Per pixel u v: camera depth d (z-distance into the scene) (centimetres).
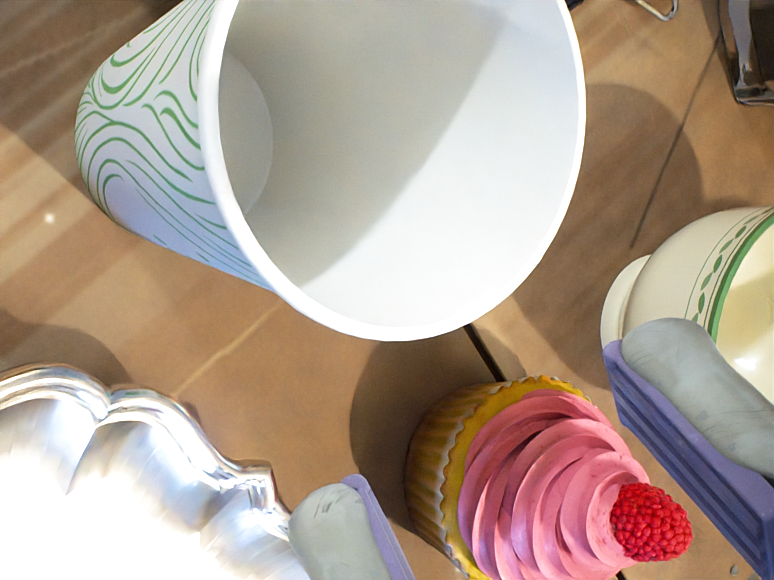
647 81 36.2
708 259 31.5
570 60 20.8
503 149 22.6
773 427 13.5
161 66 20.7
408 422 33.7
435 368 33.9
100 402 26.1
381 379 33.0
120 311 28.9
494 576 31.6
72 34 27.3
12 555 26.8
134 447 27.6
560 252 35.5
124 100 23.1
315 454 32.3
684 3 36.5
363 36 24.8
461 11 22.2
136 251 28.9
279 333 31.2
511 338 35.1
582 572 30.3
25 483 26.7
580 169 35.4
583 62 34.9
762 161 39.2
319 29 25.6
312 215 27.2
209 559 29.3
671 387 14.4
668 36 36.3
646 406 14.6
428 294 21.7
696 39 36.9
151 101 21.0
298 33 26.2
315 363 31.9
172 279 29.5
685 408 14.1
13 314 27.6
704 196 38.1
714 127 37.9
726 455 13.4
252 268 19.8
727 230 31.9
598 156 35.7
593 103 35.3
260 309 30.8
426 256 23.1
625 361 15.0
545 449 30.1
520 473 30.1
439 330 20.2
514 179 22.3
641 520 28.5
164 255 29.3
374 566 14.2
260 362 31.0
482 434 31.0
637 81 36.0
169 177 20.8
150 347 29.4
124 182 24.1
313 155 28.1
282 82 28.2
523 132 22.2
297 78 27.7
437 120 24.2
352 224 25.8
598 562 29.6
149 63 21.7
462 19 22.3
